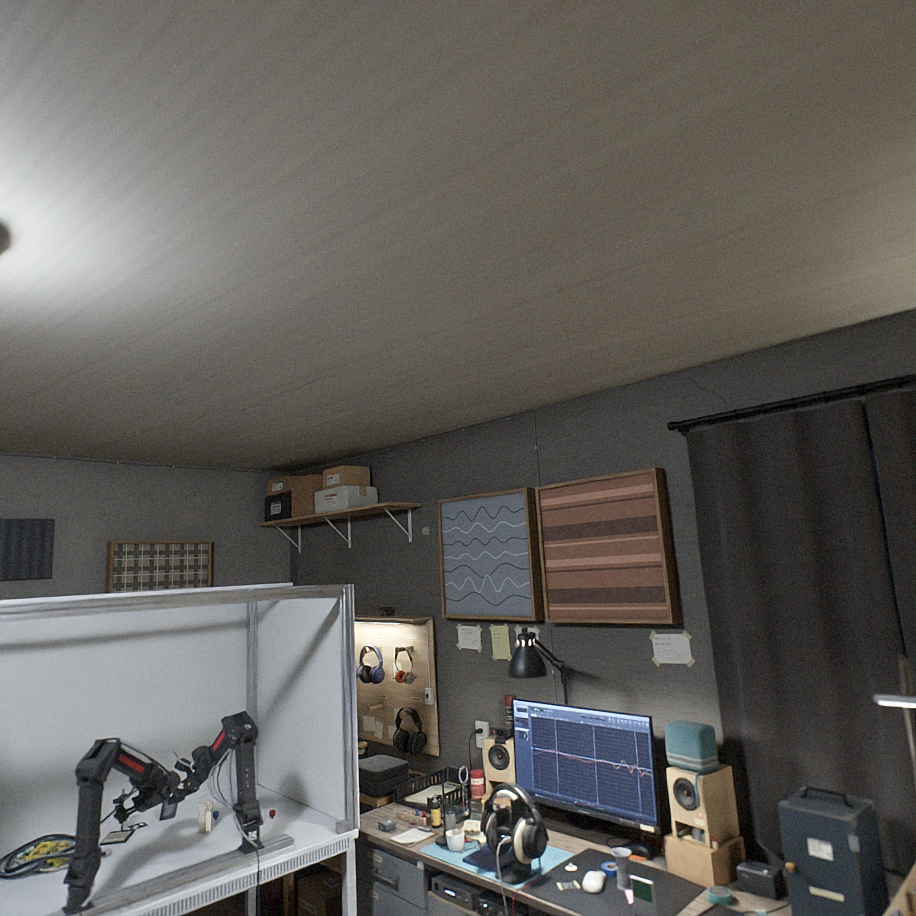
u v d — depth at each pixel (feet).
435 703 10.709
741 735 7.289
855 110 3.516
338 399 8.782
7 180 3.724
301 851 7.731
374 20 2.777
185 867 7.134
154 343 6.373
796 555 6.964
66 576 11.267
